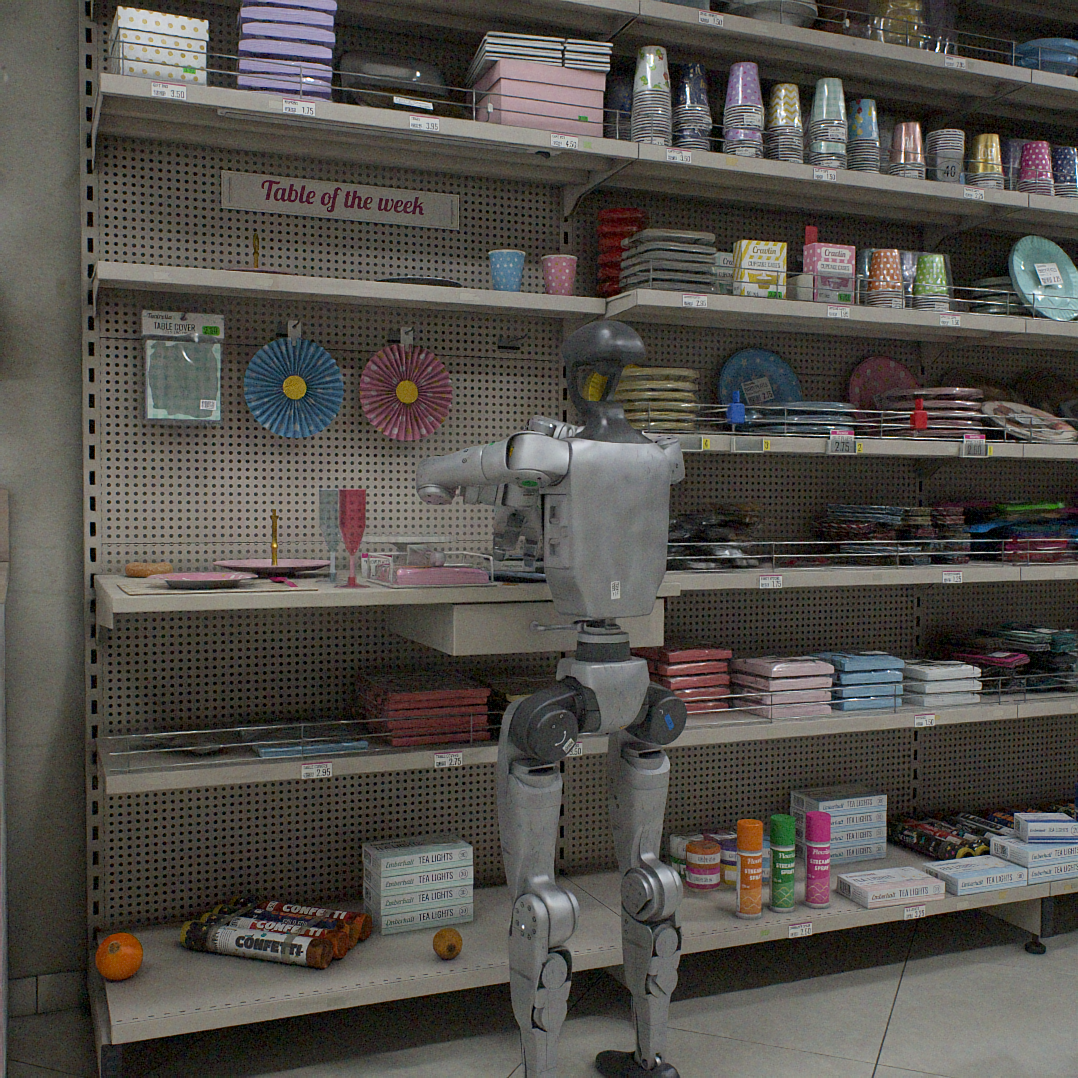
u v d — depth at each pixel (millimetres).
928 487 3163
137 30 2098
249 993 2126
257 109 2131
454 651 2118
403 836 2653
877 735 3131
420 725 2343
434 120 2253
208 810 2490
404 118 2232
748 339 2937
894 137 2747
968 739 3247
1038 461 3392
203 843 2489
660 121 2480
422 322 2623
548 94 2390
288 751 2238
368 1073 2196
